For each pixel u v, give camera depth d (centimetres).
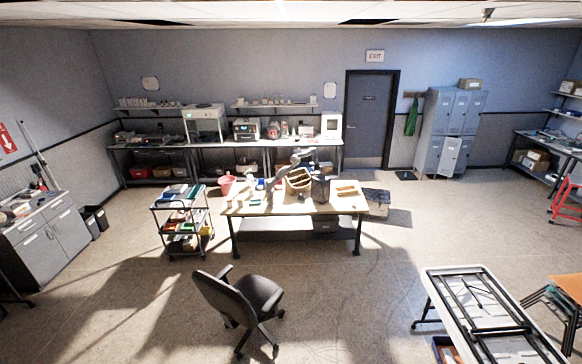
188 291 301.1
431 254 351.9
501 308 195.7
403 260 342.8
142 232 395.1
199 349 243.5
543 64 489.8
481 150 566.5
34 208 294.6
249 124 468.5
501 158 577.8
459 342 174.8
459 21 306.6
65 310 279.2
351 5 168.3
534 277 315.4
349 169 585.9
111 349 243.4
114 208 452.4
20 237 273.7
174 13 207.5
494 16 244.7
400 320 268.3
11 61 319.3
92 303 286.8
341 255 352.1
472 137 495.9
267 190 313.3
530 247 361.6
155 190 507.5
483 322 186.0
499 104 522.6
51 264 307.0
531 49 476.8
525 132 532.0
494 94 512.9
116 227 405.7
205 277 187.4
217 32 446.8
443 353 235.4
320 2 154.7
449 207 451.1
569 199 470.4
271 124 493.1
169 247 342.8
